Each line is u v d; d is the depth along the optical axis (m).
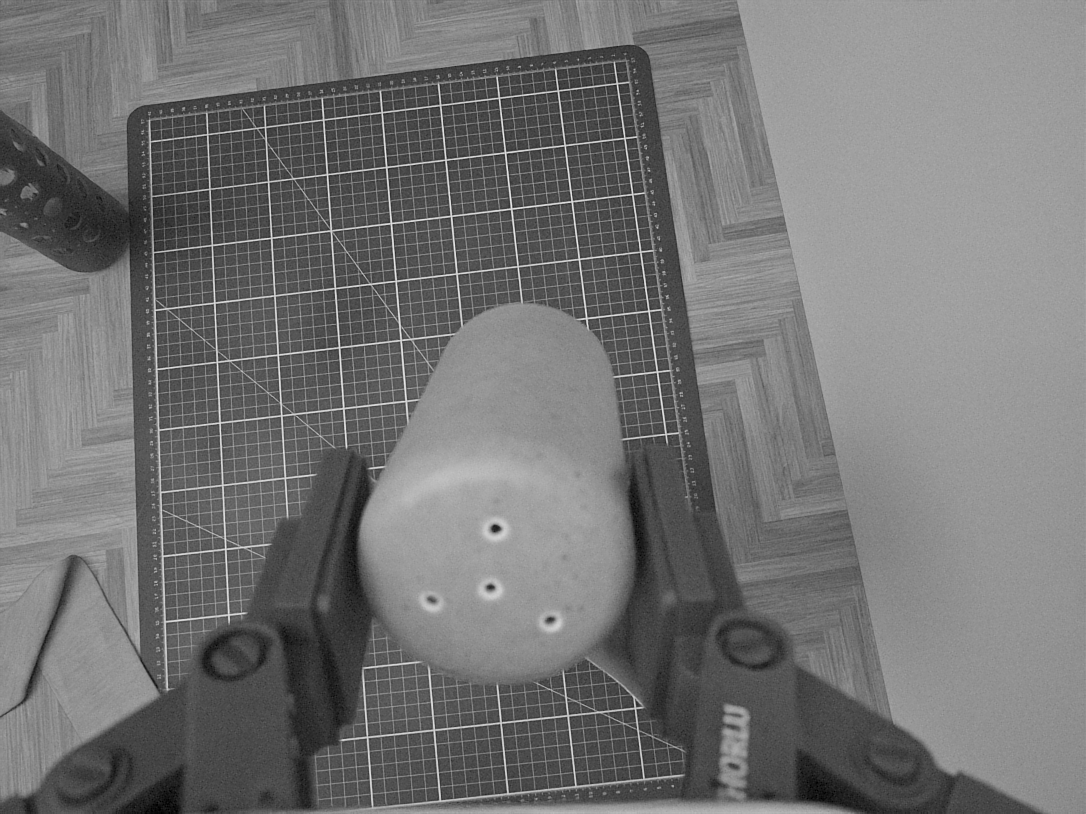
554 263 0.674
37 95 0.721
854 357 0.572
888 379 0.521
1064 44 0.311
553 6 0.716
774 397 0.652
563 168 0.688
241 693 0.107
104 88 0.720
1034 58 0.329
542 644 0.134
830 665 0.616
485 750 0.613
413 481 0.127
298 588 0.119
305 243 0.685
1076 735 0.374
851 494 0.620
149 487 0.656
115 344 0.680
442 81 0.705
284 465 0.655
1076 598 0.358
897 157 0.461
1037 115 0.333
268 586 0.130
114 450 0.665
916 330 0.471
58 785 0.101
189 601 0.639
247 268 0.684
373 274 0.679
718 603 0.128
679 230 0.678
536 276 0.673
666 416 0.650
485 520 0.126
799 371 0.654
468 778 0.610
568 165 0.688
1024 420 0.377
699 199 0.682
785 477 0.641
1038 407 0.365
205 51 0.722
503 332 0.183
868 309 0.535
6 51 0.730
